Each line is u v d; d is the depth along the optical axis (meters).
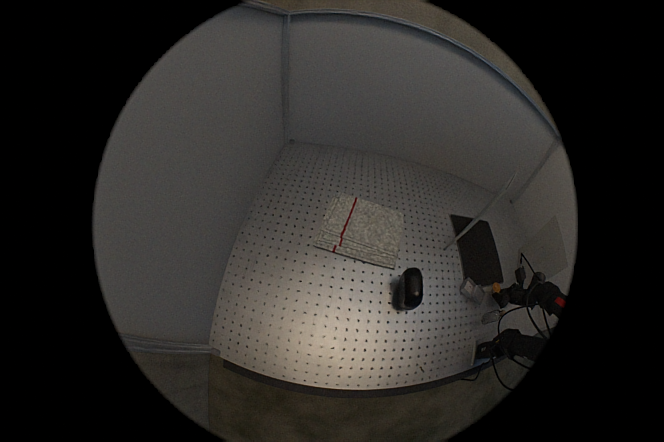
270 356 0.327
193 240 0.288
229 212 0.429
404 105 0.538
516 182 0.623
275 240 0.497
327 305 0.416
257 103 0.406
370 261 0.478
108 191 0.069
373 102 0.556
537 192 0.496
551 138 0.279
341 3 0.218
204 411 0.430
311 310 0.405
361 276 0.462
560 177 0.292
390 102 0.542
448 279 0.473
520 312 0.372
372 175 0.671
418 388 0.285
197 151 0.248
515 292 0.318
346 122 0.651
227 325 0.351
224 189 0.384
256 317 0.378
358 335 0.378
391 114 0.585
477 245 0.539
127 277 0.106
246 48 0.221
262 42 0.257
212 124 0.263
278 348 0.342
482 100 0.384
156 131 0.128
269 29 0.238
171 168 0.191
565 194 0.270
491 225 0.608
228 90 0.259
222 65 0.192
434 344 0.358
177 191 0.221
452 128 0.554
